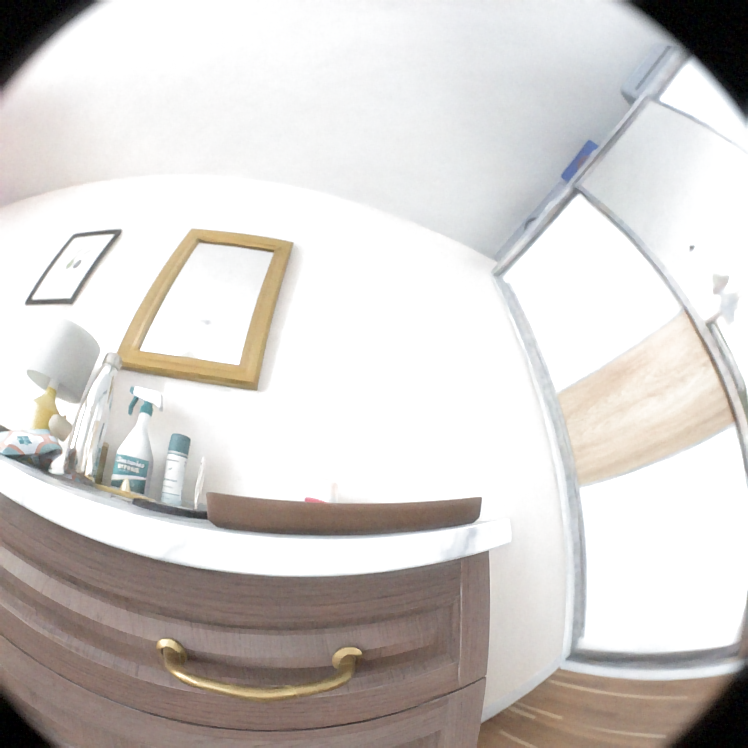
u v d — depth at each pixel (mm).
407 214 1409
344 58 547
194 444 532
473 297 1260
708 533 227
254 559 131
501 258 1423
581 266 872
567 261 948
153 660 78
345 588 155
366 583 161
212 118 729
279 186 1172
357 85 690
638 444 595
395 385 812
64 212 584
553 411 1012
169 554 111
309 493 492
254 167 1063
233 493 521
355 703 106
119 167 757
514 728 254
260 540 138
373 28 389
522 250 1238
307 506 178
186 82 479
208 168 999
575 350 926
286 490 569
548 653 523
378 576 166
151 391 472
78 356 353
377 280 1021
